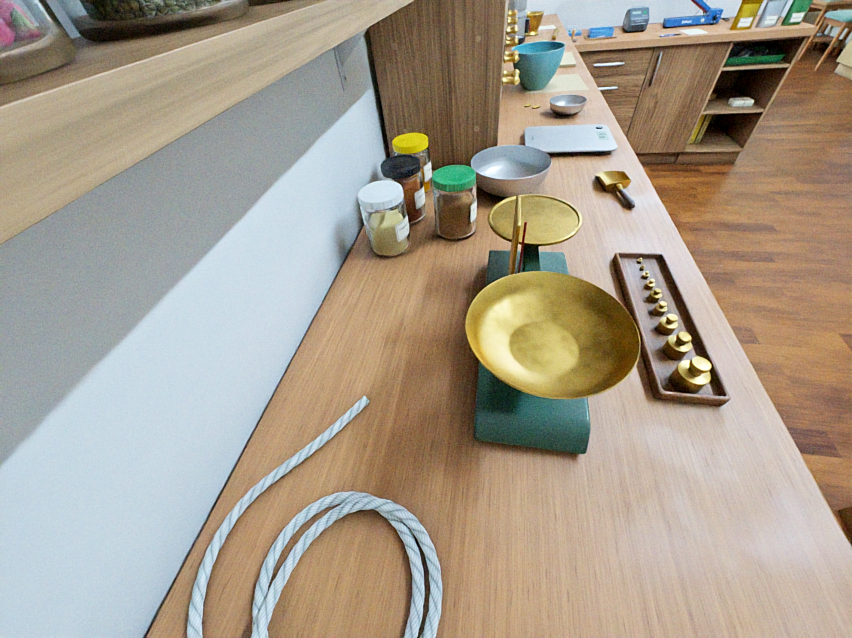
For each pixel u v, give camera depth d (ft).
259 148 1.375
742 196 7.267
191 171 1.078
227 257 1.248
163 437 1.043
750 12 6.386
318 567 1.048
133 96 0.381
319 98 1.794
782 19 6.861
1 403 0.686
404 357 1.564
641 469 1.149
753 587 0.921
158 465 1.033
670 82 7.258
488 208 2.372
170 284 1.034
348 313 1.795
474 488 1.159
